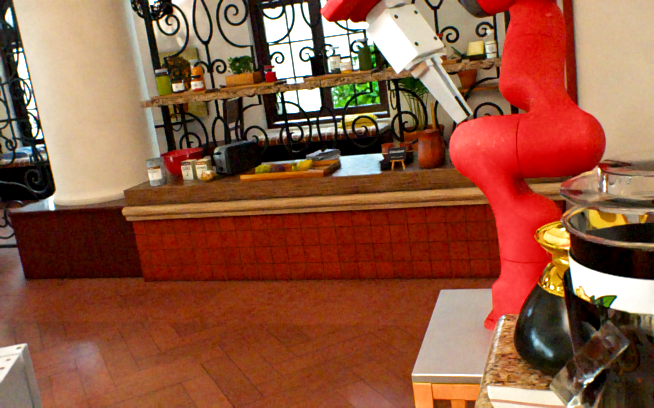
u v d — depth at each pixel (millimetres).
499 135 1169
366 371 2877
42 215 4737
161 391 2956
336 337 3244
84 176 4703
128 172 4773
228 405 2758
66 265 4780
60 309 4184
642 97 3420
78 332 3769
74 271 4770
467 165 1207
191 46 7477
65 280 4765
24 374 1298
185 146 7820
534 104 1175
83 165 4685
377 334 3214
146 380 3079
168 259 4387
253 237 4141
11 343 3748
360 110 7172
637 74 3402
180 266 4370
